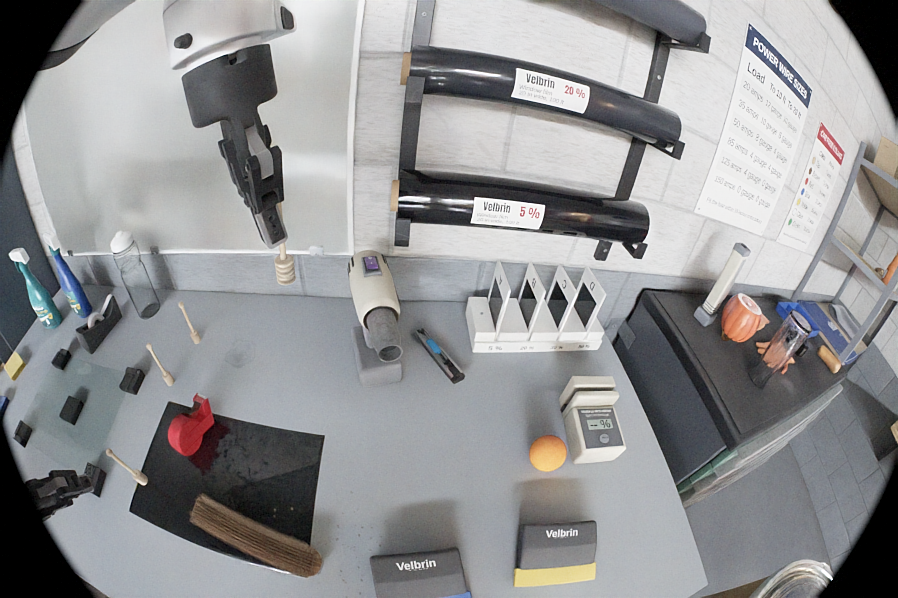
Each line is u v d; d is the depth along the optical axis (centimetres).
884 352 70.4
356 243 68.5
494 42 46.1
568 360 69.9
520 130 57.0
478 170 61.5
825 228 78.9
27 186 33.4
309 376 57.7
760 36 37.9
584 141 58.9
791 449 134.2
